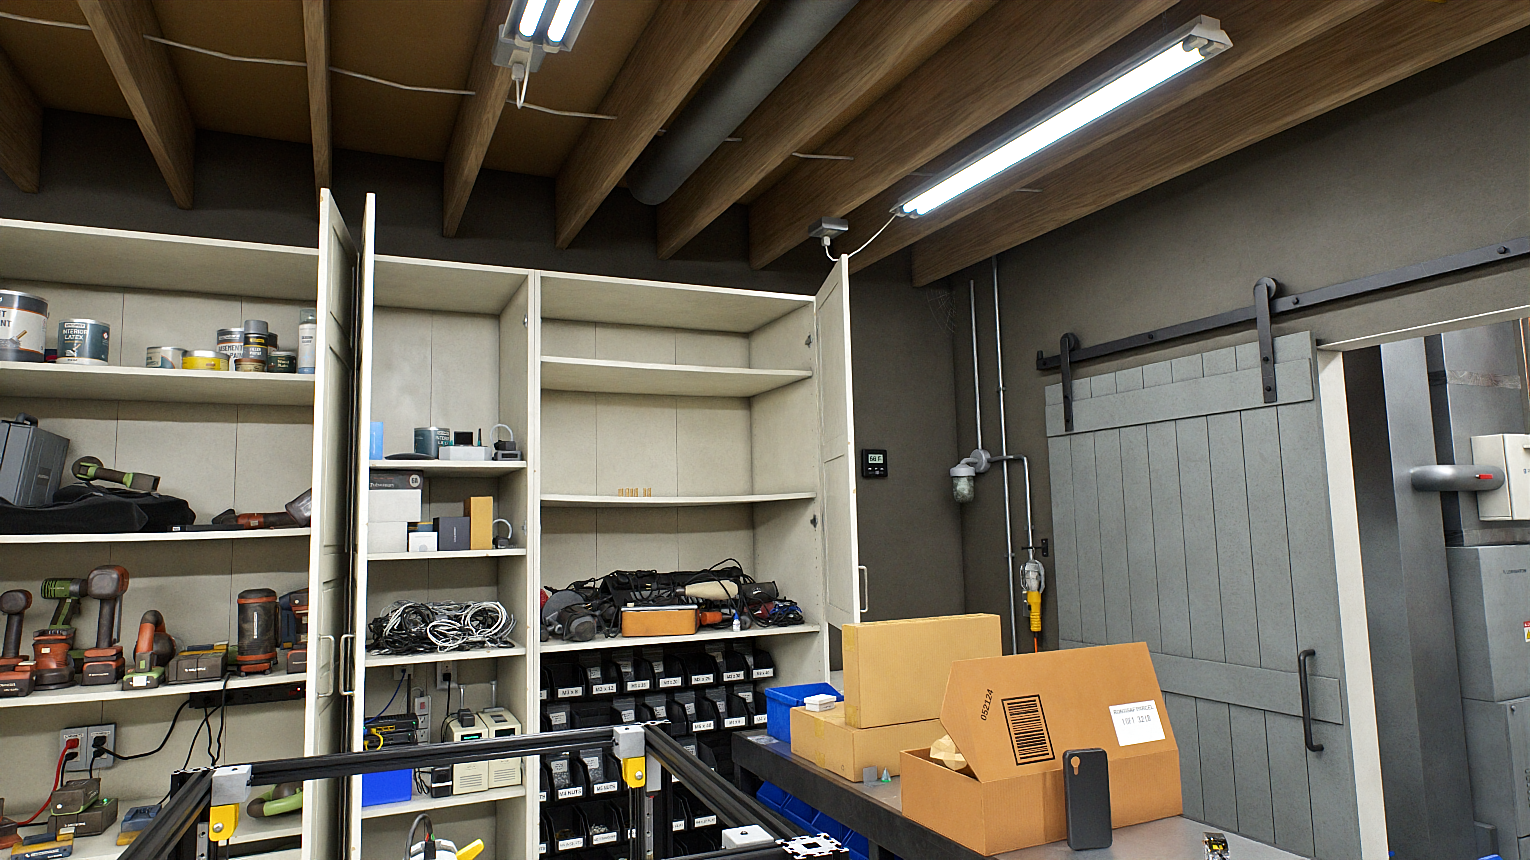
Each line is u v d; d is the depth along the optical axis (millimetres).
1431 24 2167
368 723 2631
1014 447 3790
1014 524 3779
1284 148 2726
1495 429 3338
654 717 3233
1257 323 2722
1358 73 2322
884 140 2858
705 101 2457
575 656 3296
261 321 2724
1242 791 2746
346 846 2361
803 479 3260
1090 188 3152
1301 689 2527
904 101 2760
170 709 2771
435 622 2694
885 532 3933
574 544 3340
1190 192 3027
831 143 3172
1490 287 2227
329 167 2759
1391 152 2446
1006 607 3813
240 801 865
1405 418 3148
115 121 2895
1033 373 3696
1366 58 2304
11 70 2541
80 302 2785
